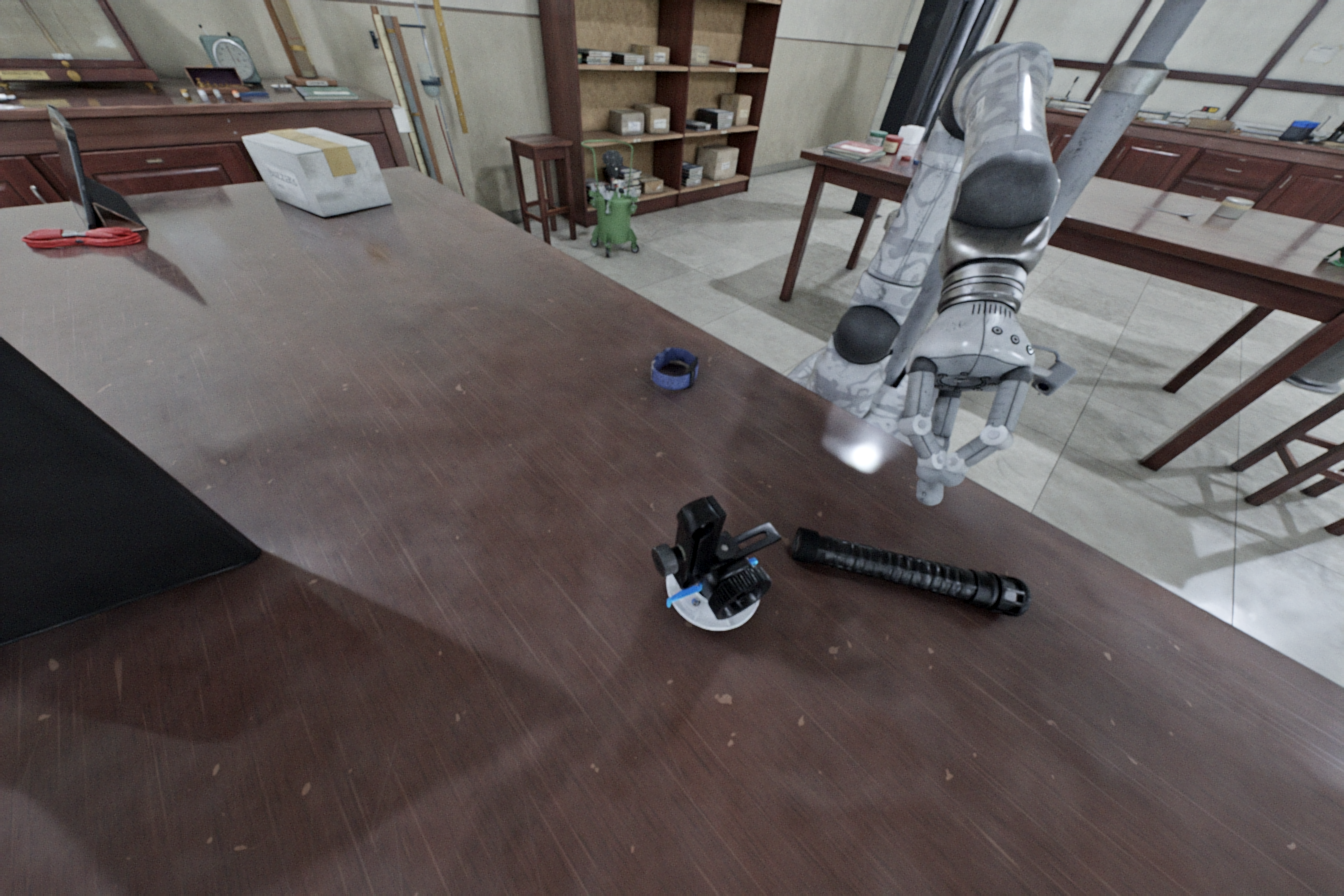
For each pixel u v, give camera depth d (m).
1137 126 4.077
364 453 0.422
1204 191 3.972
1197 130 3.842
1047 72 0.421
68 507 0.248
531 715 0.275
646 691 0.289
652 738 0.271
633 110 3.401
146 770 0.243
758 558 0.368
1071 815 0.258
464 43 2.579
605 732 0.271
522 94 2.937
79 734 0.253
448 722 0.269
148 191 1.608
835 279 3.057
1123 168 4.248
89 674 0.274
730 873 0.230
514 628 0.313
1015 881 0.235
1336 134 3.639
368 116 1.919
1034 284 3.250
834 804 0.254
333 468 0.406
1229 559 1.525
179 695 0.270
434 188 1.030
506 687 0.285
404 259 0.740
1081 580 0.375
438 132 2.734
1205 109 3.961
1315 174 3.543
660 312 0.668
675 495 0.411
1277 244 1.528
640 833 0.239
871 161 2.089
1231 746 0.290
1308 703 0.314
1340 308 1.334
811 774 0.263
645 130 3.503
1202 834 0.255
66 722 0.256
